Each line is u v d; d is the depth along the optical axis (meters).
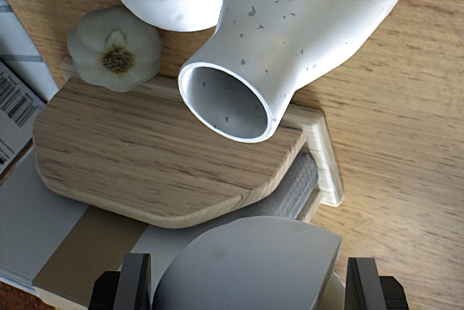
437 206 0.476
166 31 0.485
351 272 0.240
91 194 0.460
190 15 0.400
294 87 0.302
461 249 0.491
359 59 0.429
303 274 0.223
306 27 0.302
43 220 0.477
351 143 0.474
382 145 0.463
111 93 0.519
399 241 0.513
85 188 0.464
